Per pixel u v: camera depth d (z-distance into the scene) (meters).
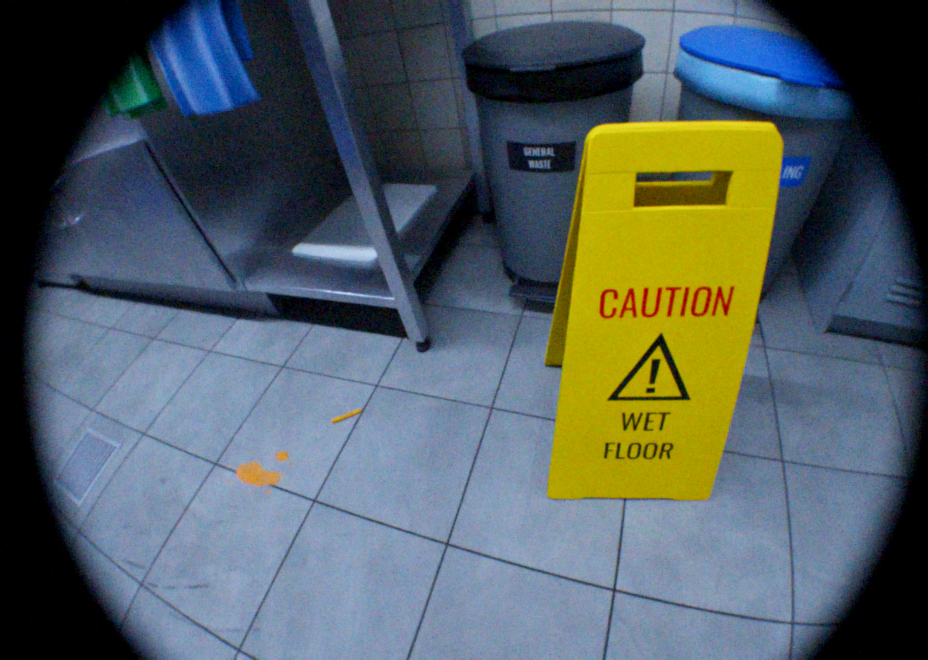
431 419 0.893
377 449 0.861
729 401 0.559
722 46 0.604
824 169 0.678
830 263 0.854
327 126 1.253
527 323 1.048
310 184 1.231
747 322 0.485
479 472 0.796
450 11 0.922
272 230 1.118
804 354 0.863
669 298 0.482
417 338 0.984
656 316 0.498
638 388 0.566
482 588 0.657
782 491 0.679
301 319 1.186
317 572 0.705
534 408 0.875
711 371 0.534
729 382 0.540
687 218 0.424
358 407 0.943
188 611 0.672
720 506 0.684
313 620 0.650
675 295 0.478
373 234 0.765
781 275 1.039
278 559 0.728
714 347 0.512
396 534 0.736
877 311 0.768
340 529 0.755
